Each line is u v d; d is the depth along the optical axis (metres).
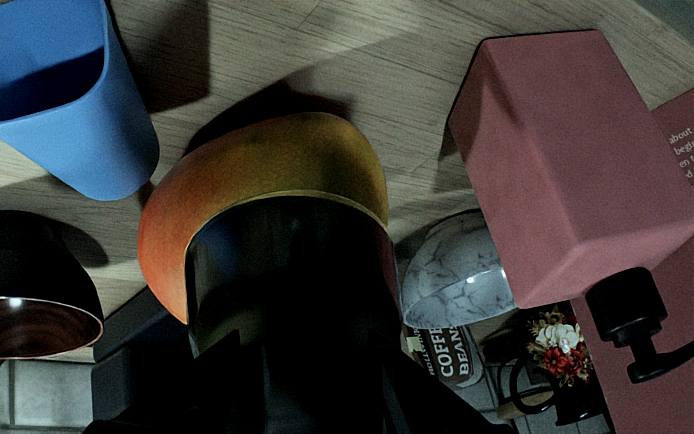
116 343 0.556
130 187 0.318
